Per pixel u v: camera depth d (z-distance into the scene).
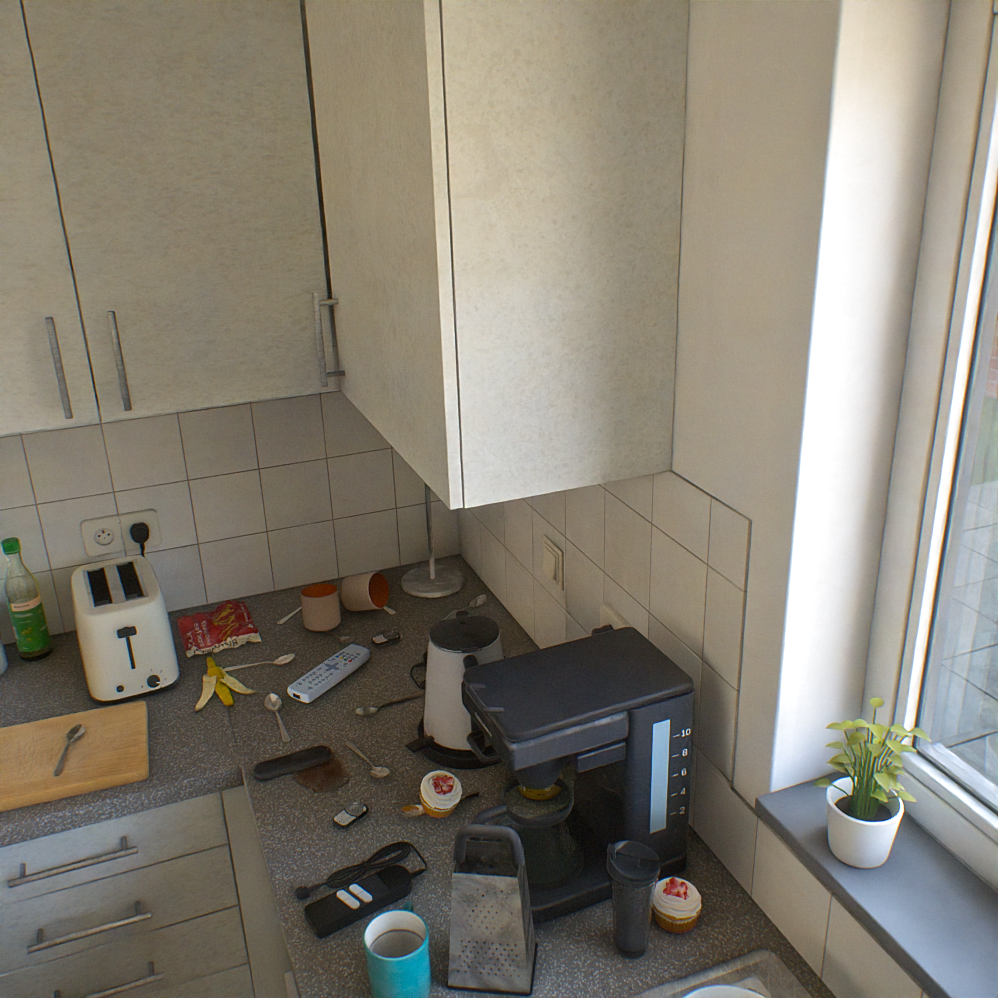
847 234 1.061
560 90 1.173
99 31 1.518
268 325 1.762
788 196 1.086
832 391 1.126
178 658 2.044
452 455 1.288
